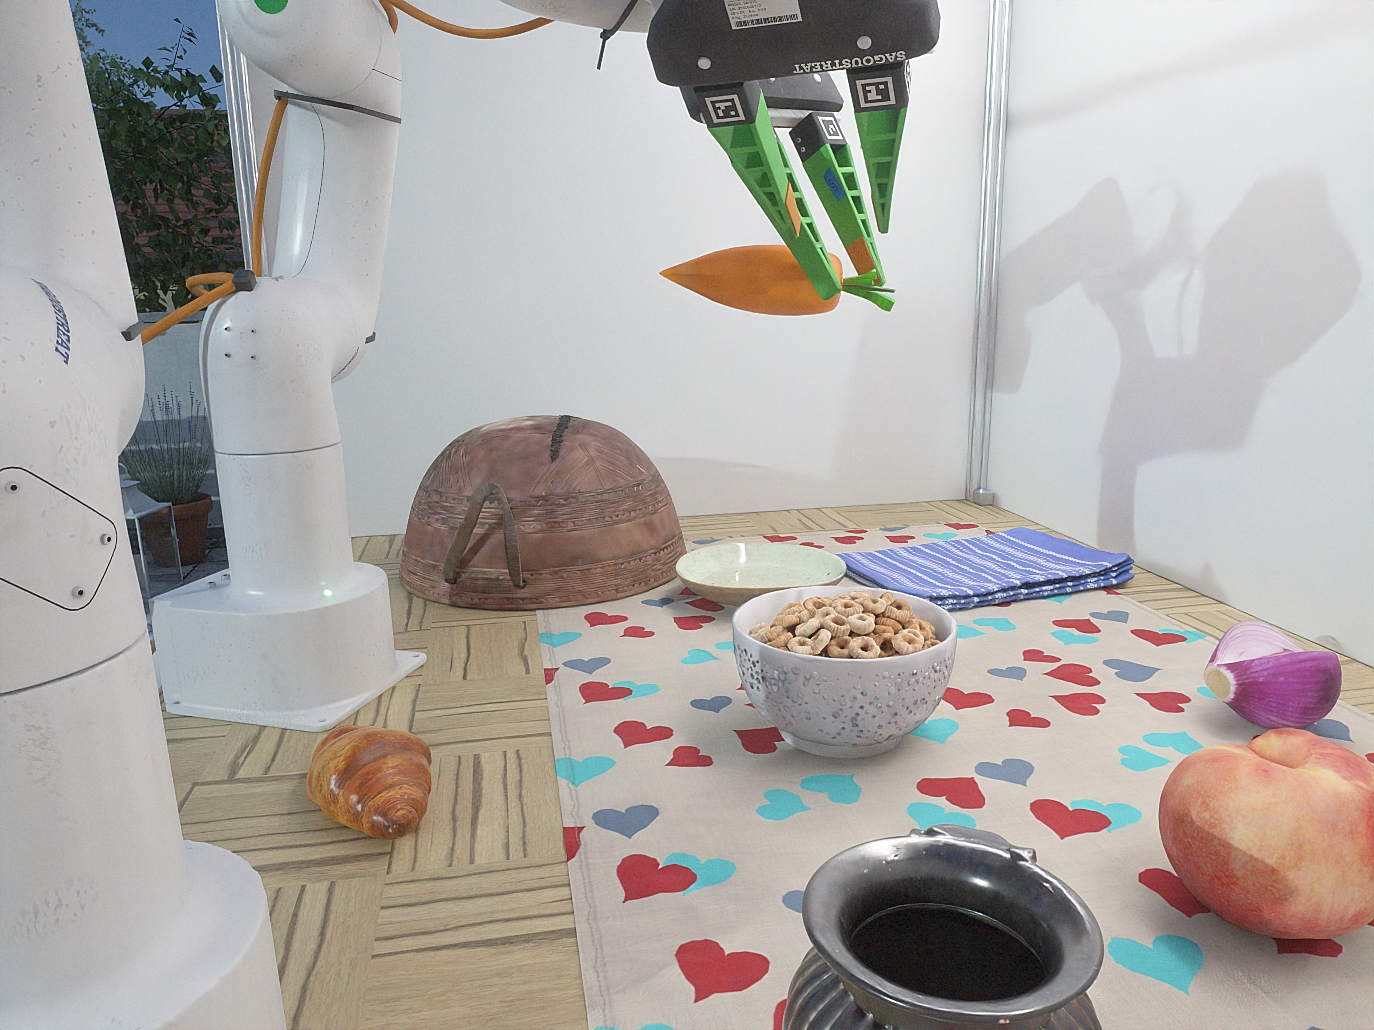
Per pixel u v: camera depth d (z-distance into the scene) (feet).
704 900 1.419
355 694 2.102
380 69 2.100
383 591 2.175
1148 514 2.991
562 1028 1.177
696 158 3.515
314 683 2.038
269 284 1.959
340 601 2.048
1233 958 1.269
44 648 0.804
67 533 0.807
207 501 12.791
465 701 2.130
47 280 0.969
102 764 0.859
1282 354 2.431
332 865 1.521
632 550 2.842
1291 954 1.275
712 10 1.259
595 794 1.724
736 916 1.381
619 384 3.650
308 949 1.324
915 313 3.824
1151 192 2.878
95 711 0.849
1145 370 2.961
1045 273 3.468
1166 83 2.779
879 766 1.808
